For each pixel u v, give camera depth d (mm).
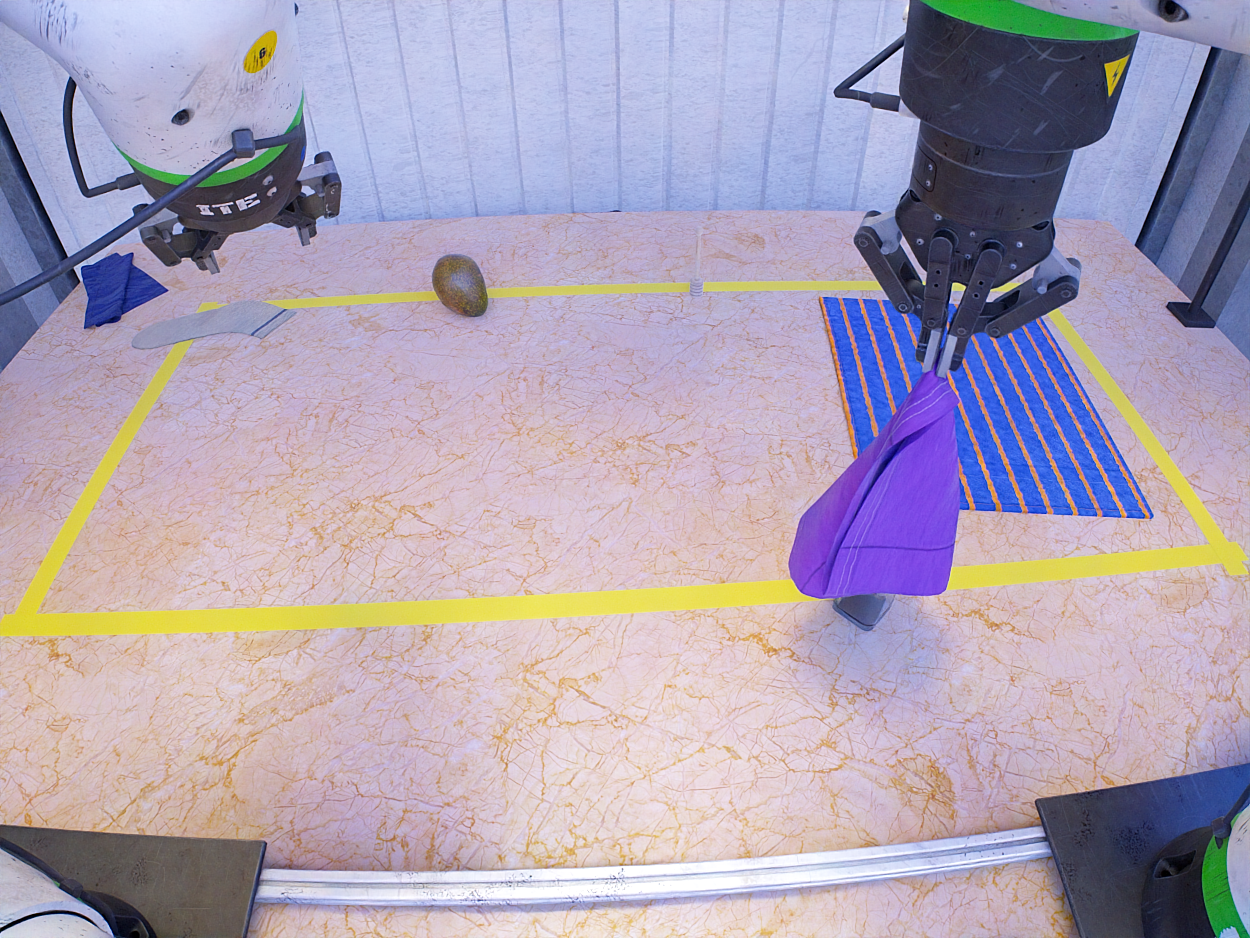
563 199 1435
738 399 915
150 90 260
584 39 1218
